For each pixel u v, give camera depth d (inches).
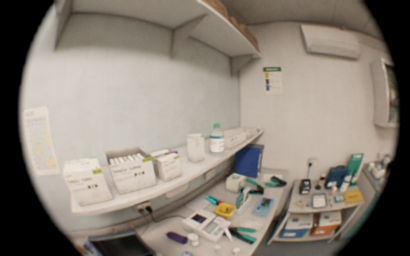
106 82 17.25
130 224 15.50
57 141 7.79
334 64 30.09
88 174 7.19
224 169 51.22
